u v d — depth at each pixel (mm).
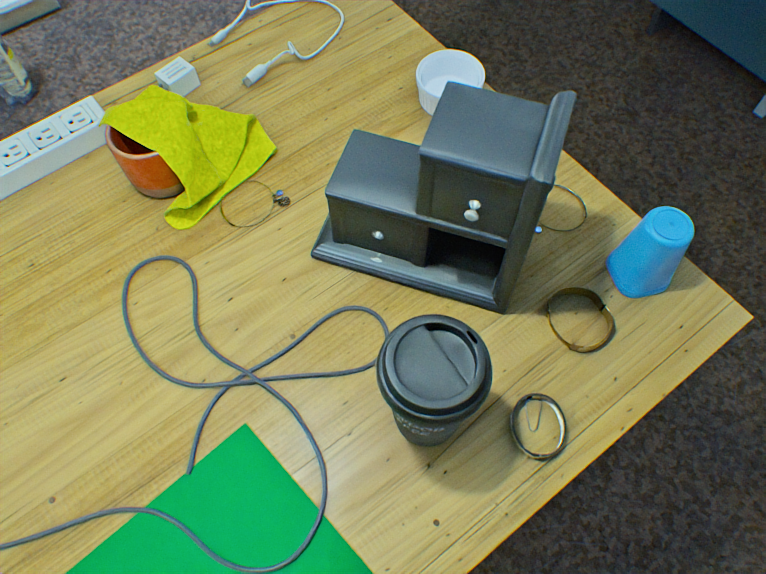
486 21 1987
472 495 614
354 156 657
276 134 820
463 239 725
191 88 850
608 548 1282
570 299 712
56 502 609
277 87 857
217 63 877
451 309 706
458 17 1995
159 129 716
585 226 757
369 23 915
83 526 599
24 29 1960
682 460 1364
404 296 713
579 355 681
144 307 705
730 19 1720
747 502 1325
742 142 1769
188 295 712
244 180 782
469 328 525
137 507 603
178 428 643
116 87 856
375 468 625
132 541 593
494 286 697
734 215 1656
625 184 1700
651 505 1321
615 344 687
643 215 1654
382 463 628
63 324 695
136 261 732
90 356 678
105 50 1921
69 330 692
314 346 684
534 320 700
